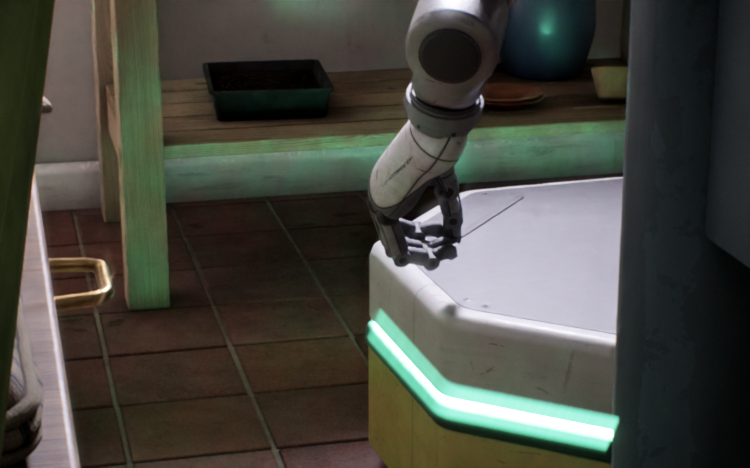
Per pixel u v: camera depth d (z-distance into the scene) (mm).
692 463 512
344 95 2427
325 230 2530
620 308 517
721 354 501
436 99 1326
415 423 1547
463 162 2773
